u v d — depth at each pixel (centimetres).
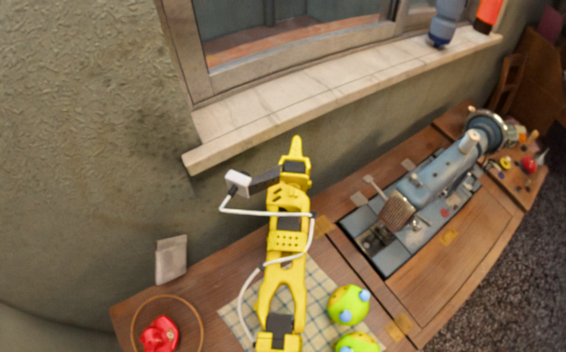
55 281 39.0
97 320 60.3
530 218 136.7
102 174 32.2
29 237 29.1
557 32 80.2
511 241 128.4
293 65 51.7
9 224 25.0
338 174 80.2
